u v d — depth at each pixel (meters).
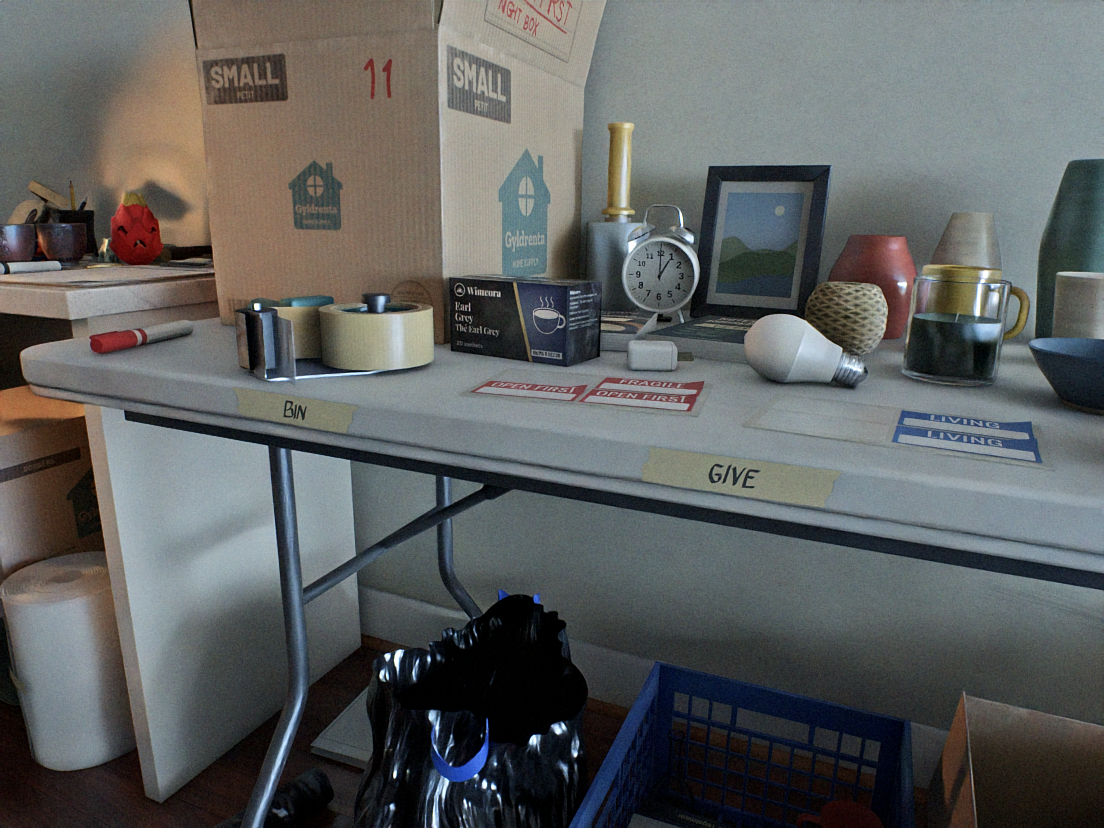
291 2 0.782
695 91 1.086
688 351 0.766
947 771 0.891
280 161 0.836
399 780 0.841
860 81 0.999
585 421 0.525
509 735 1.195
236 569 1.226
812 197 0.985
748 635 1.250
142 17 1.461
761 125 1.061
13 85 1.652
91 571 1.231
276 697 1.348
